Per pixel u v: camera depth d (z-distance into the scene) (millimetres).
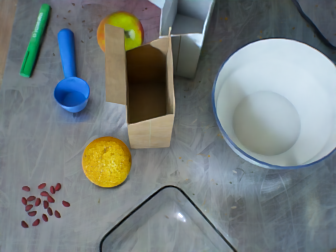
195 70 757
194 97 780
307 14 836
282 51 731
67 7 824
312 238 716
